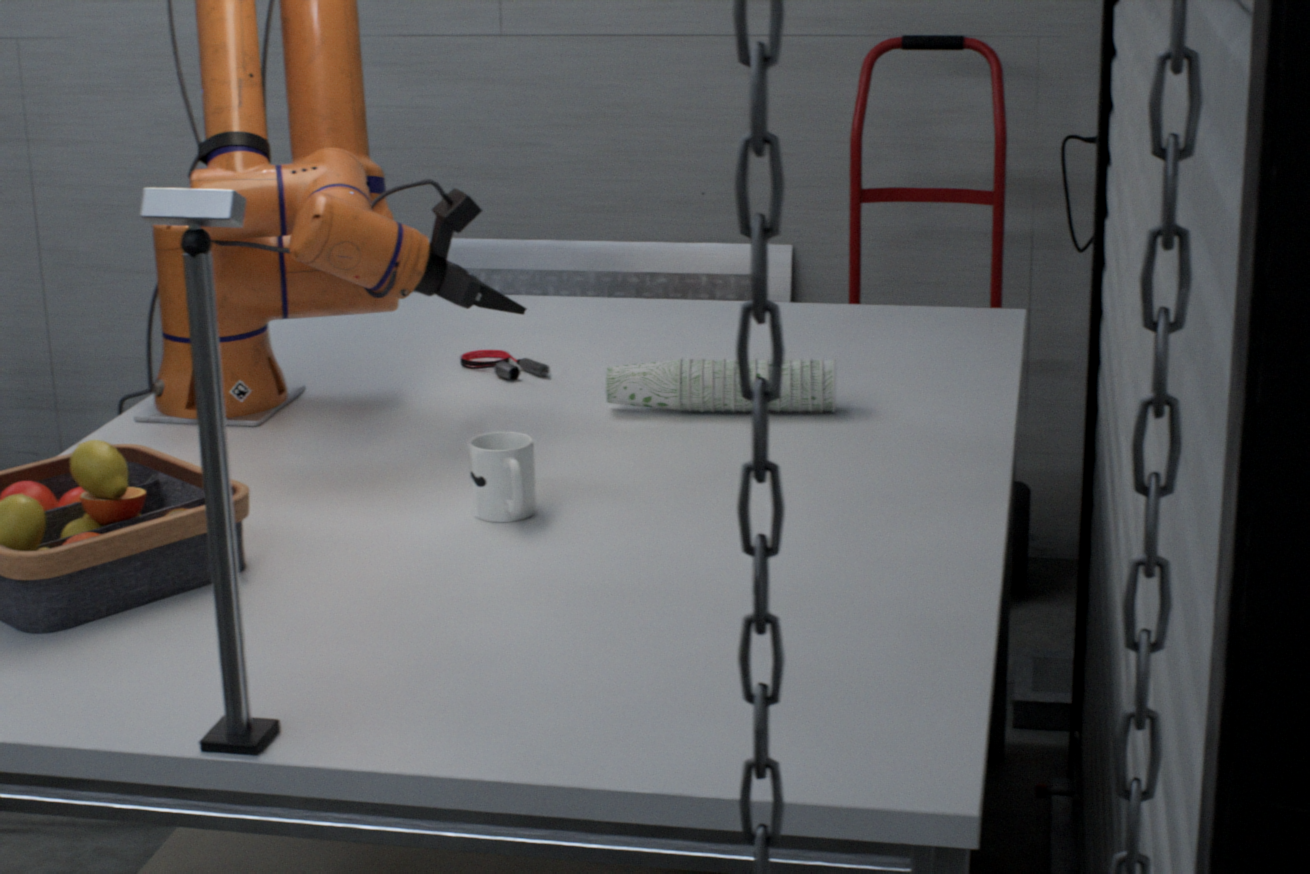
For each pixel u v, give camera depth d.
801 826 1.822
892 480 2.673
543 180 4.742
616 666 2.112
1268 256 0.865
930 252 4.621
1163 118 1.859
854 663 2.107
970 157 4.540
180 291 2.947
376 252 2.723
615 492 2.649
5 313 5.111
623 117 4.662
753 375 2.942
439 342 3.416
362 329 3.513
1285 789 0.936
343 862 2.979
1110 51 3.338
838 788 1.839
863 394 3.065
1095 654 3.092
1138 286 2.200
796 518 2.539
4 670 2.130
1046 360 4.645
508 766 1.895
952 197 4.263
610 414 2.990
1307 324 0.871
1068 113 4.470
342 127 2.995
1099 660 2.938
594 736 1.953
